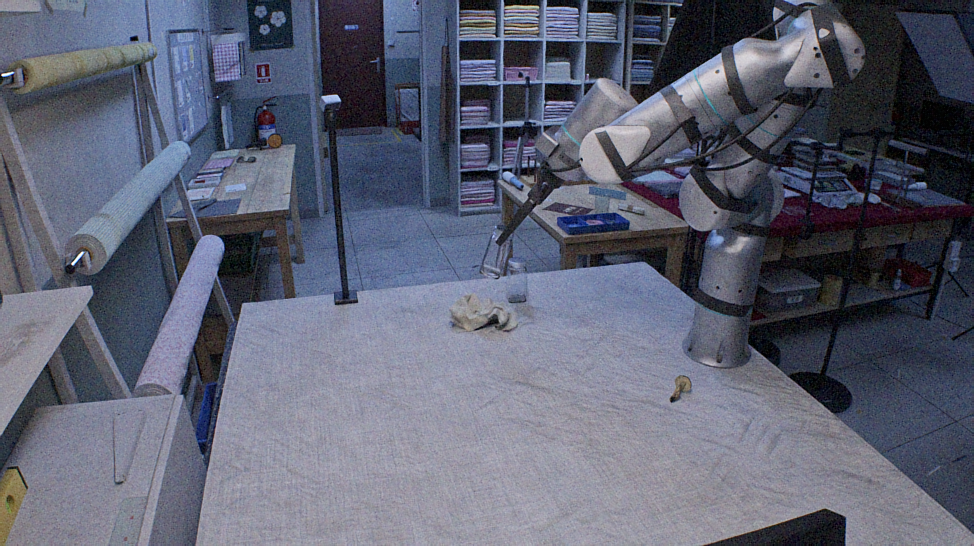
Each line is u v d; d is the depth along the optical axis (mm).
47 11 1258
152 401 1160
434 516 872
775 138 971
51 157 1302
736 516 855
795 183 3080
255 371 1231
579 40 4680
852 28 773
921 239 2992
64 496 880
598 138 968
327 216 5022
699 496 901
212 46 3539
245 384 1184
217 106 3939
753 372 1234
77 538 800
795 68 804
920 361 2843
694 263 3282
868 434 2319
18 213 1050
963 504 1872
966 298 3557
